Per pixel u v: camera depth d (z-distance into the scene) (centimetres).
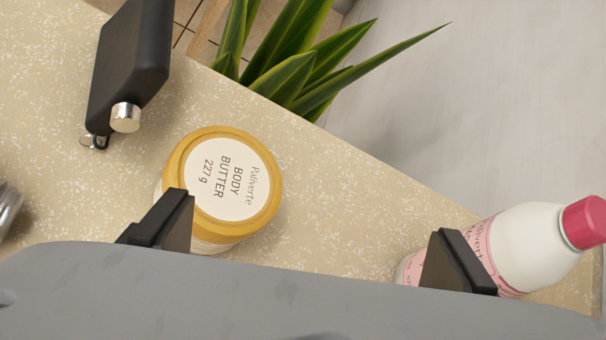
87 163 39.2
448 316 7.5
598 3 63.8
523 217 36.1
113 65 37.6
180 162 36.1
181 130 43.8
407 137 98.1
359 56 152.9
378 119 115.7
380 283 8.3
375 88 127.2
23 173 36.7
